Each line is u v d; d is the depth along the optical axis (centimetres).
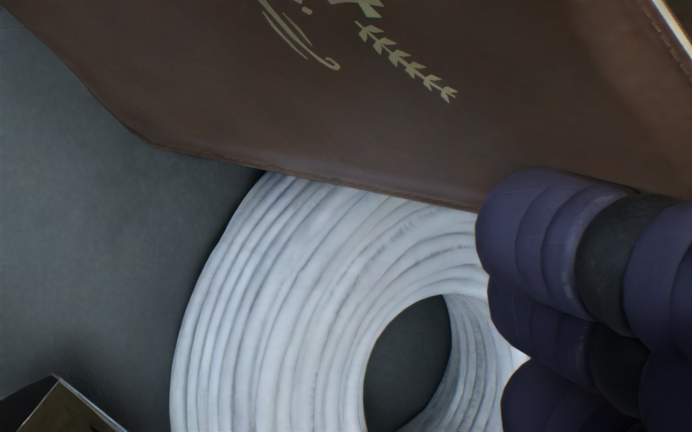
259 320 47.2
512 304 15.8
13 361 48.4
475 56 29.0
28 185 47.6
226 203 51.8
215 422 48.3
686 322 11.7
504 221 13.8
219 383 48.1
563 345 15.1
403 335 57.3
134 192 49.8
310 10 31.7
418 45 30.0
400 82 32.0
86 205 48.9
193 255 51.5
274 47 34.6
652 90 26.5
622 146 28.5
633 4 24.8
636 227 12.5
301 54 33.9
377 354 56.8
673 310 11.8
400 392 57.7
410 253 49.3
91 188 48.9
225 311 48.2
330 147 37.9
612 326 12.9
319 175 41.6
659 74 26.1
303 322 47.1
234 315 48.0
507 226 13.8
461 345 55.9
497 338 53.4
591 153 29.5
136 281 50.4
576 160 30.1
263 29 34.0
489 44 28.2
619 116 27.5
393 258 48.6
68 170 48.3
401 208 48.6
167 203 50.5
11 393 48.6
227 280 48.6
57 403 45.1
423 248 49.6
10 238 47.6
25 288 48.2
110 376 50.5
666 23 24.8
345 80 33.8
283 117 38.1
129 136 49.3
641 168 28.8
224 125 41.5
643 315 12.1
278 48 34.5
